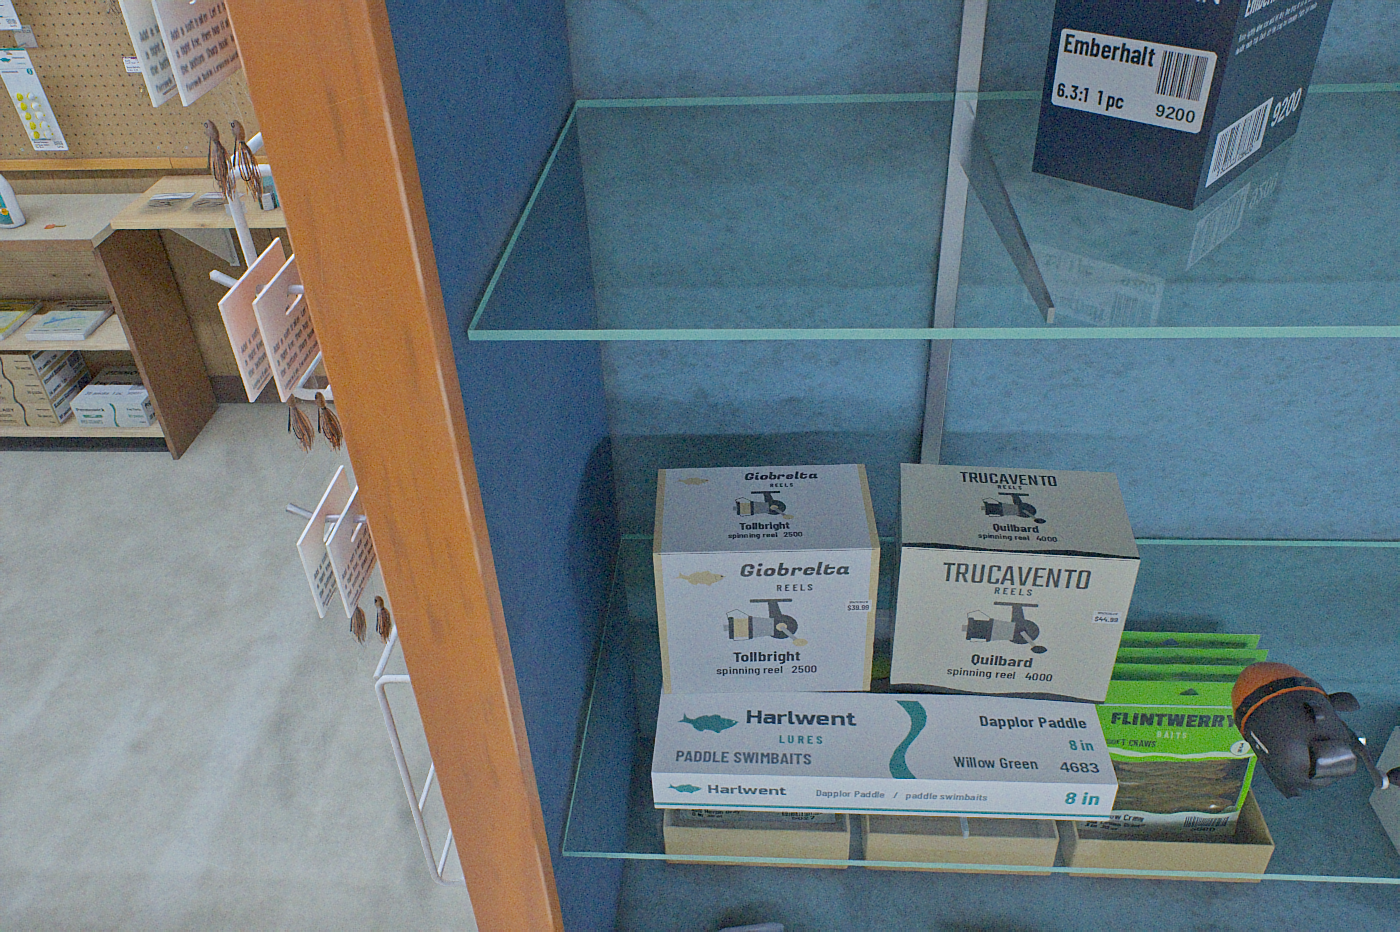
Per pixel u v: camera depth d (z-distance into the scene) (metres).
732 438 0.968
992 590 0.743
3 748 2.380
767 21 0.764
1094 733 0.770
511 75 0.617
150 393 3.114
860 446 0.965
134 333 3.021
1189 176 0.588
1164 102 0.580
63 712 2.457
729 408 0.950
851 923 1.018
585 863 0.864
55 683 2.531
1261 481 0.960
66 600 2.761
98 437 3.264
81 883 2.103
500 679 0.513
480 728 0.533
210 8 0.381
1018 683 0.790
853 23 0.761
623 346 0.921
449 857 2.116
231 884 2.088
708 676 0.804
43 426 3.237
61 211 2.978
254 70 0.354
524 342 0.650
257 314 0.411
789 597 0.758
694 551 0.736
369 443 0.438
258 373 0.439
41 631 2.673
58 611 2.729
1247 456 0.946
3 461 3.275
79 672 2.556
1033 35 0.758
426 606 0.488
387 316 0.404
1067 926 1.008
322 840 2.158
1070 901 1.027
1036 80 0.776
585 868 0.865
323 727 2.392
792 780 0.753
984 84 0.779
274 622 2.666
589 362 0.870
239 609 2.709
